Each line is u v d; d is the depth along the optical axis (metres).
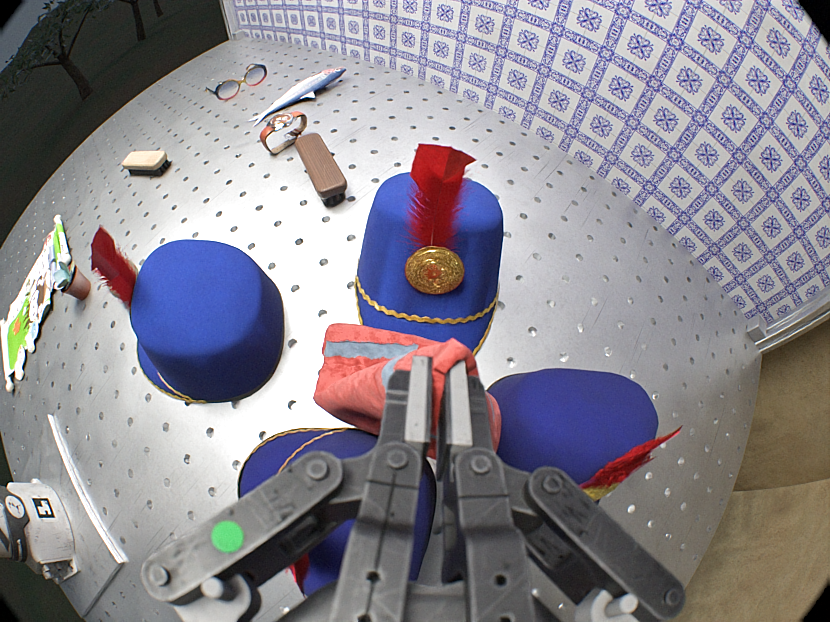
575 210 0.464
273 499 0.060
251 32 0.758
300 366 0.351
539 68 0.422
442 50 0.509
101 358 0.332
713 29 0.151
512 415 0.250
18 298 0.342
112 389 0.317
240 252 0.303
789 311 0.301
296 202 0.443
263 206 0.439
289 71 0.626
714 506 0.276
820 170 0.127
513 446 0.244
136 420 0.306
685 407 0.342
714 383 0.356
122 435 0.295
